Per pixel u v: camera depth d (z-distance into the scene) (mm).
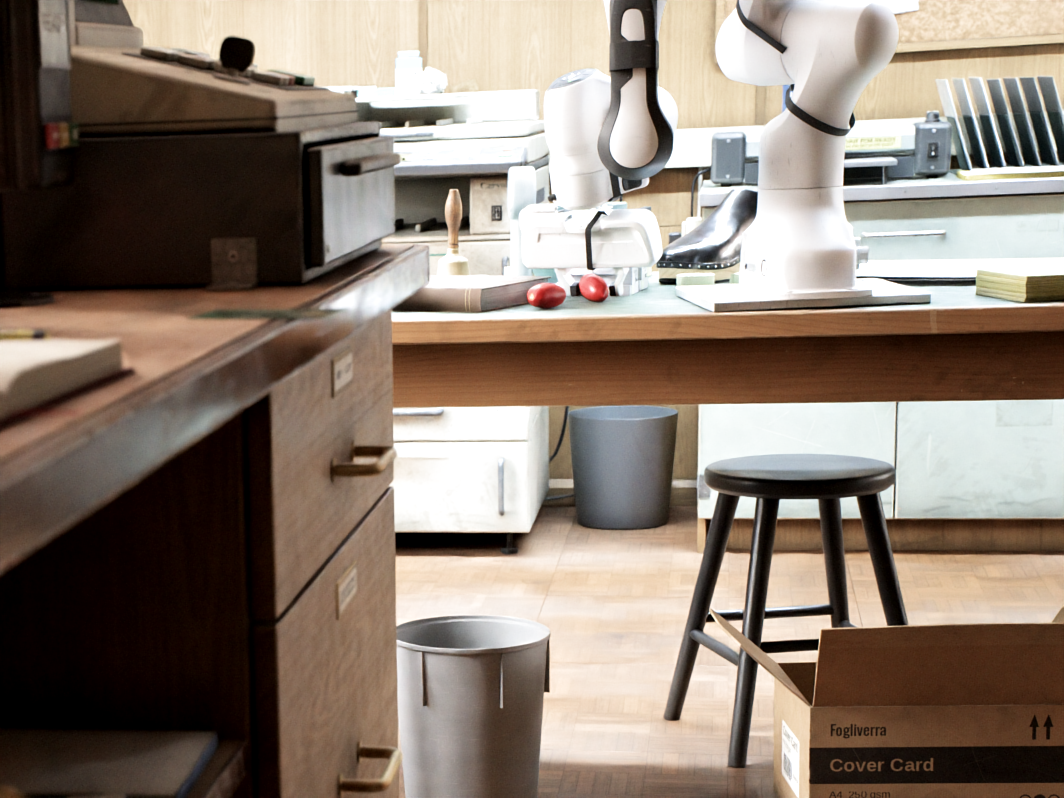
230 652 1566
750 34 3337
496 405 3419
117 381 1147
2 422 990
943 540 5531
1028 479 5398
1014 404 5375
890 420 5439
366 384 1945
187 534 1558
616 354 3368
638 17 3264
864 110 5968
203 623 1567
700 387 3351
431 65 6178
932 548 5539
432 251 5540
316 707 1721
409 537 5947
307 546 1678
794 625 4838
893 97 5948
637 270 3640
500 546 5785
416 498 5658
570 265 3520
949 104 5673
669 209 6113
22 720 1609
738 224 3789
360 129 1929
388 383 2071
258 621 1586
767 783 3764
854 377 3303
